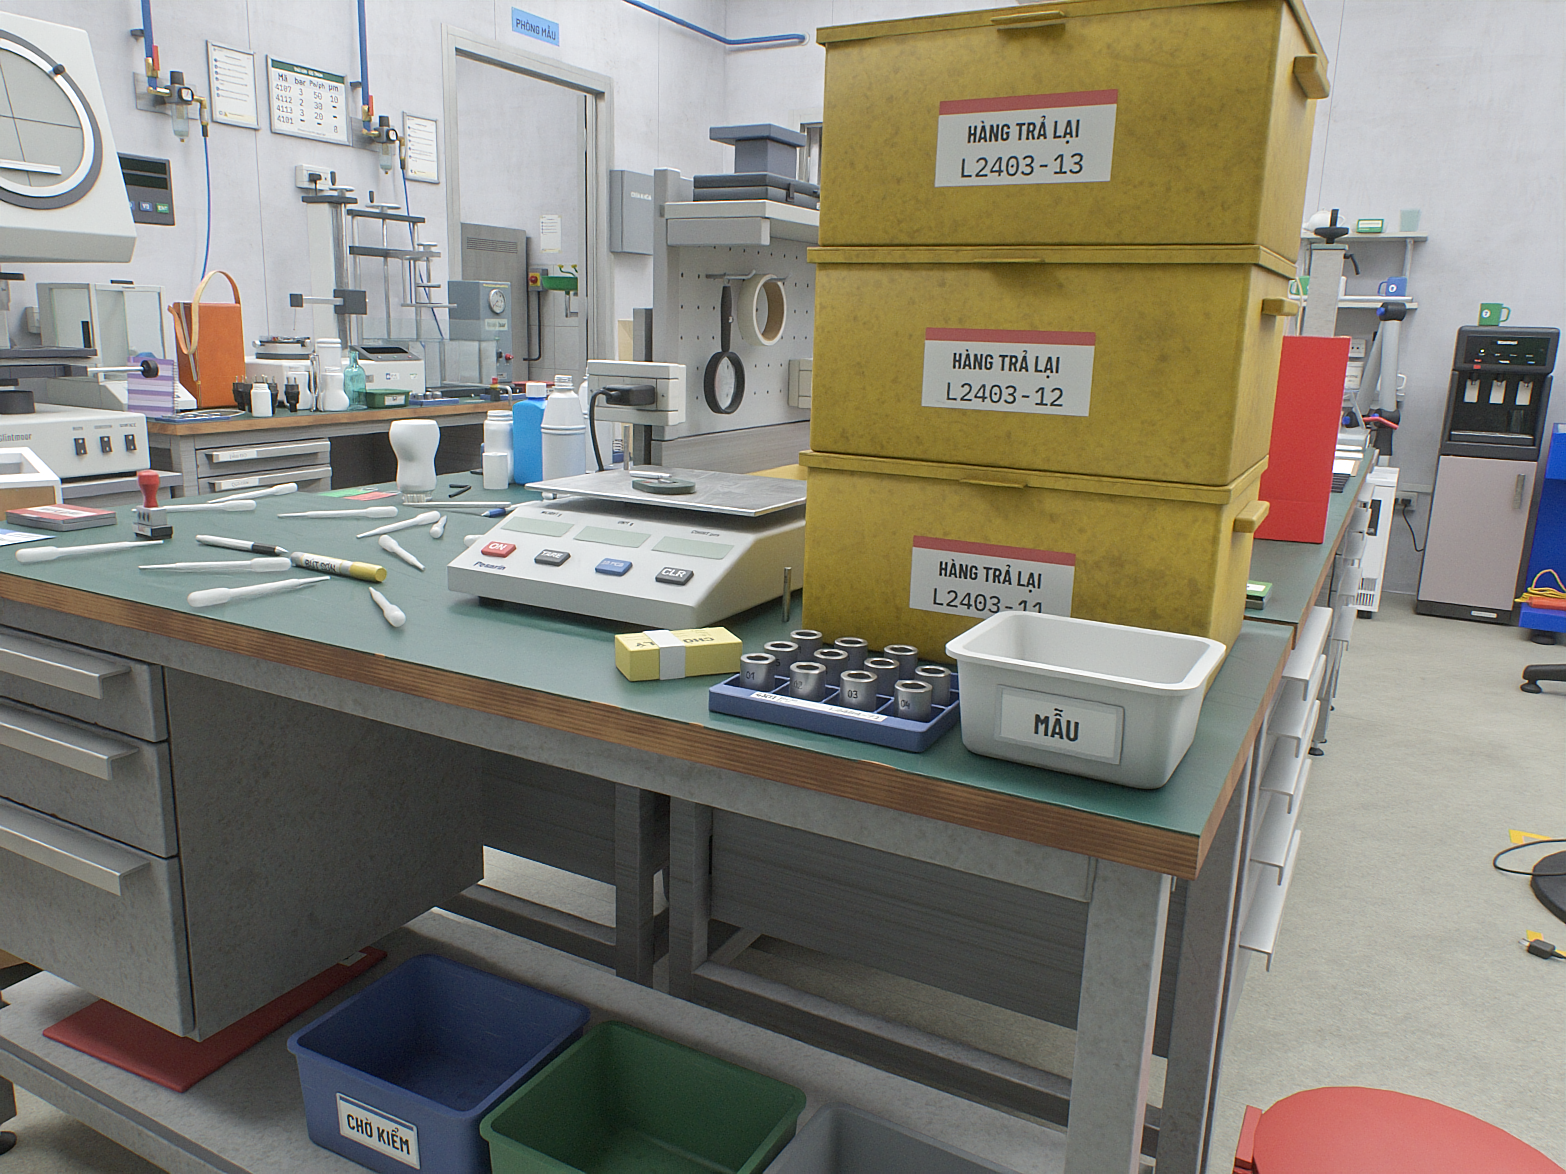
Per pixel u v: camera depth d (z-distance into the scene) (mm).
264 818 1270
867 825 764
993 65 838
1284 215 877
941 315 892
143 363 2875
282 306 3921
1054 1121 1364
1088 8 796
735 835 1566
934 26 850
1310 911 2218
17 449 1967
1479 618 4502
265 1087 1330
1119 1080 711
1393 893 2298
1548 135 4472
